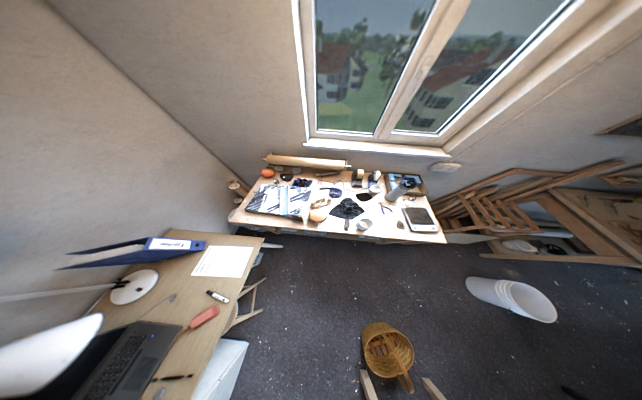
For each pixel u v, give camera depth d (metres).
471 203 1.376
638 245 0.758
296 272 1.311
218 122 0.801
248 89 0.612
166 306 0.623
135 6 0.417
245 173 1.364
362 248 1.488
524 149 0.769
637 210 0.930
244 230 1.576
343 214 0.832
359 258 1.418
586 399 0.835
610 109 0.548
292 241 1.511
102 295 0.645
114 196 0.632
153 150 0.741
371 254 1.449
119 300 0.618
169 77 0.597
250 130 0.834
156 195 0.786
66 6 0.431
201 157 1.015
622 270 1.434
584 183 0.997
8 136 0.410
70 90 0.491
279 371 0.917
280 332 1.039
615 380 0.945
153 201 0.777
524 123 0.634
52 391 0.417
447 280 1.313
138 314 0.602
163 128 0.768
